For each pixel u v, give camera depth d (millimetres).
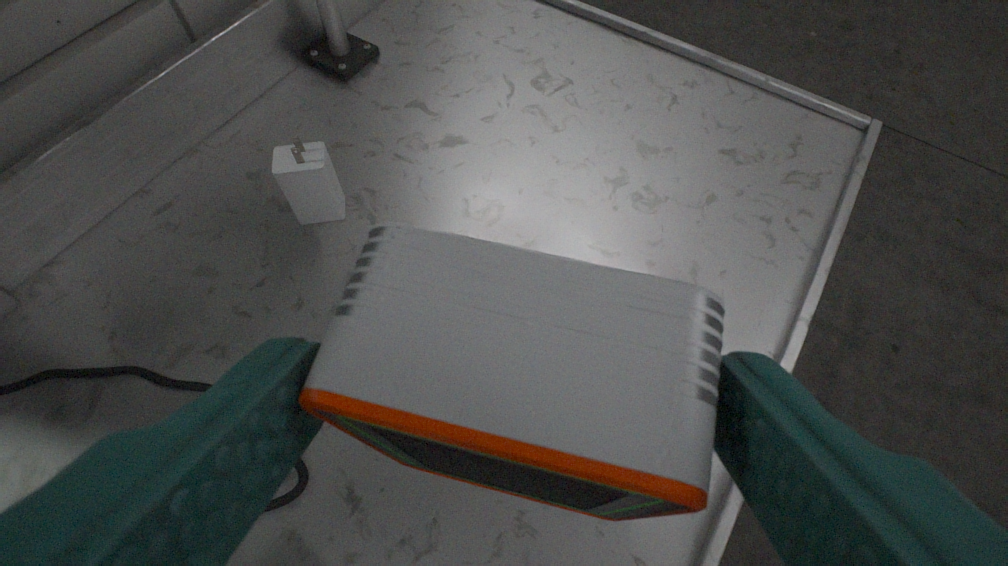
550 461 73
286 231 467
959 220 1660
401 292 84
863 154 521
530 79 578
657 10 2172
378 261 87
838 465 60
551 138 534
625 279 85
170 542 52
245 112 541
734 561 1151
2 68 405
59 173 417
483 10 640
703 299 84
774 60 2033
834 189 512
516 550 345
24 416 378
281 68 559
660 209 492
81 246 453
